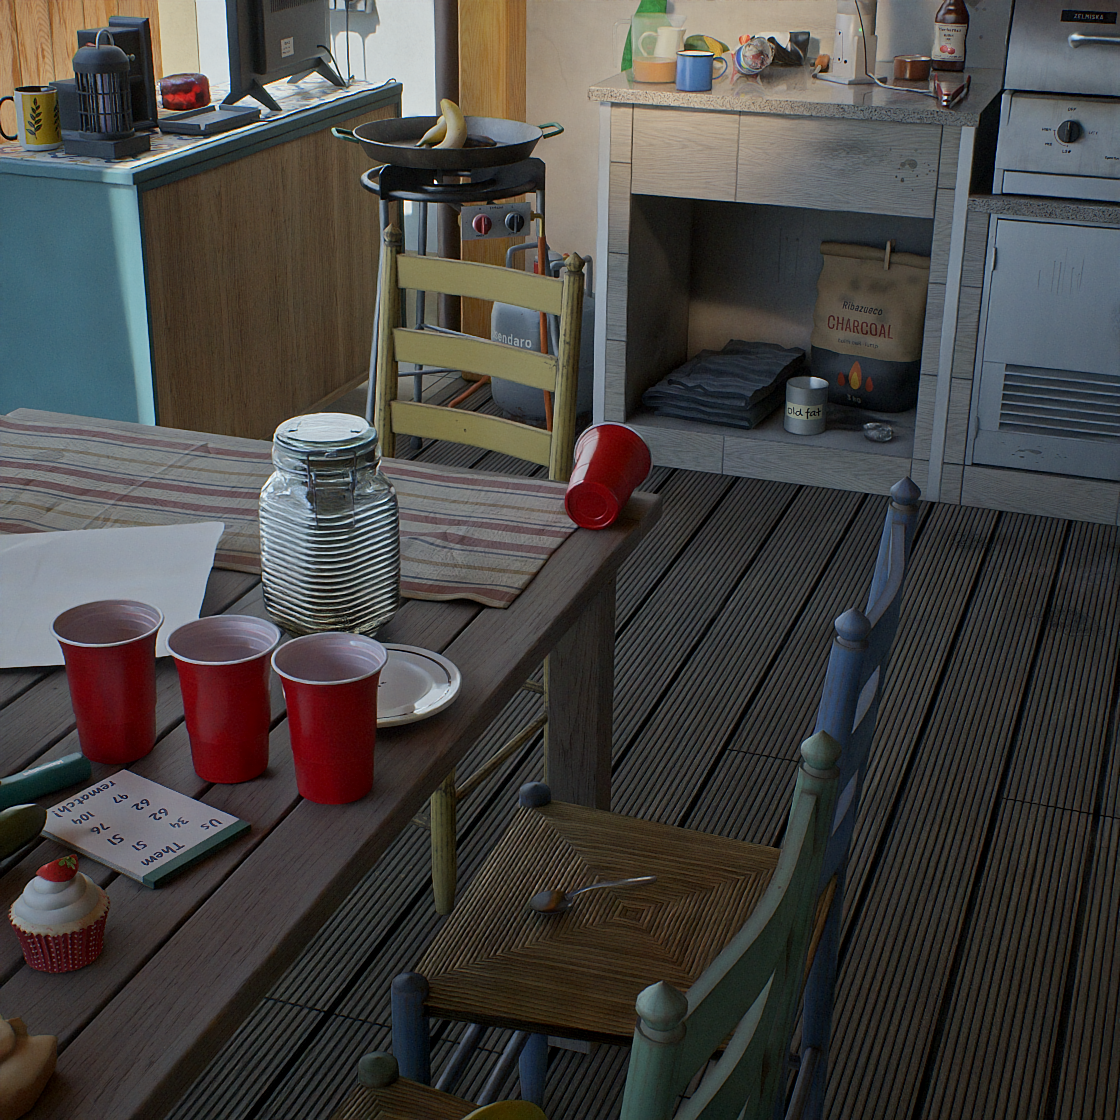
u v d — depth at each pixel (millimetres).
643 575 3842
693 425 4435
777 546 3996
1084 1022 2466
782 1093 1716
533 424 4698
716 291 4834
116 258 3681
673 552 3957
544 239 3809
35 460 2255
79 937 1281
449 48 4775
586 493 2052
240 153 3974
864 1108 2299
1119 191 3888
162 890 1389
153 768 1559
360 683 1460
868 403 4548
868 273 4504
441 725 1637
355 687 1459
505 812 2946
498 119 4139
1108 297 3957
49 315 3785
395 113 4724
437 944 1854
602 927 1878
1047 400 4091
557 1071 2354
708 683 3383
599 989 1778
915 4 4519
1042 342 4040
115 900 1376
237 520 2081
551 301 2707
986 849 2911
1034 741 3191
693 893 1935
